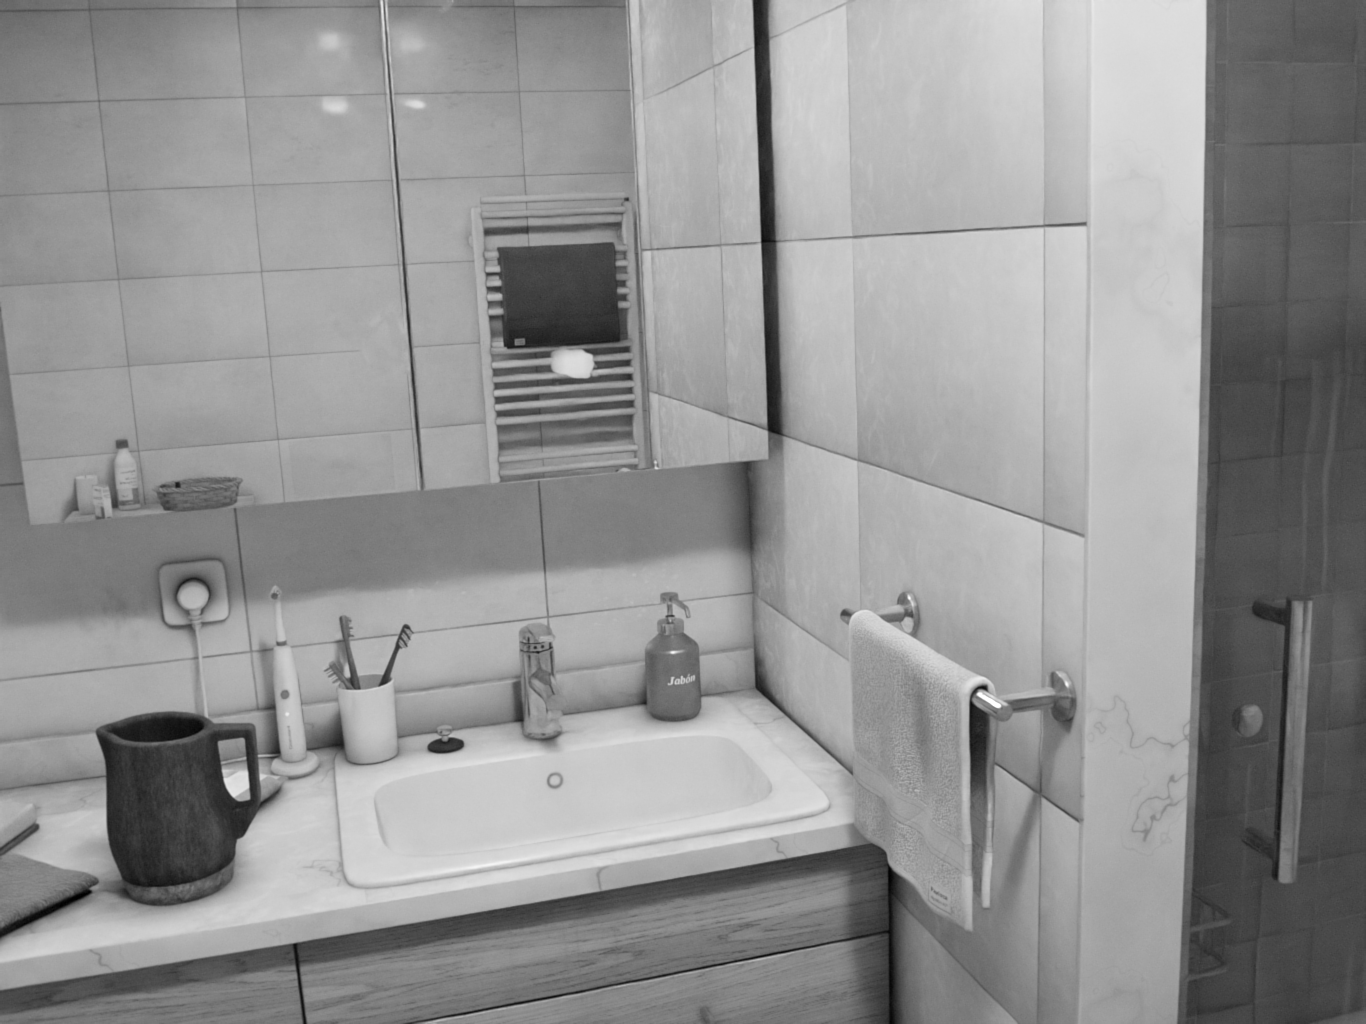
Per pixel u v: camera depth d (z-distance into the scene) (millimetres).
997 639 1239
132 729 1388
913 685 1240
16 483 1637
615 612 1889
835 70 1469
